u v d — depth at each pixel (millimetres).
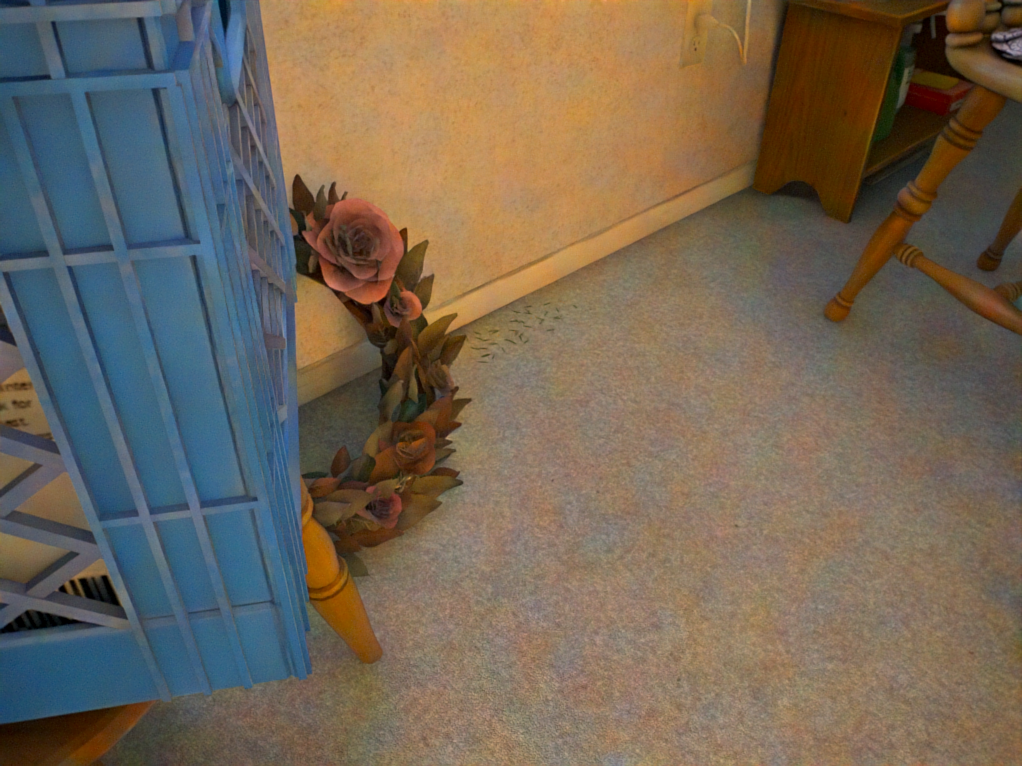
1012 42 1059
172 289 218
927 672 858
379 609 908
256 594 294
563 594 930
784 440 1143
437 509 1028
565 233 1437
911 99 1929
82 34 178
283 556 283
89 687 302
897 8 1446
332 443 1119
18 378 247
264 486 261
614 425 1160
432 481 1006
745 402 1207
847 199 1641
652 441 1136
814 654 874
